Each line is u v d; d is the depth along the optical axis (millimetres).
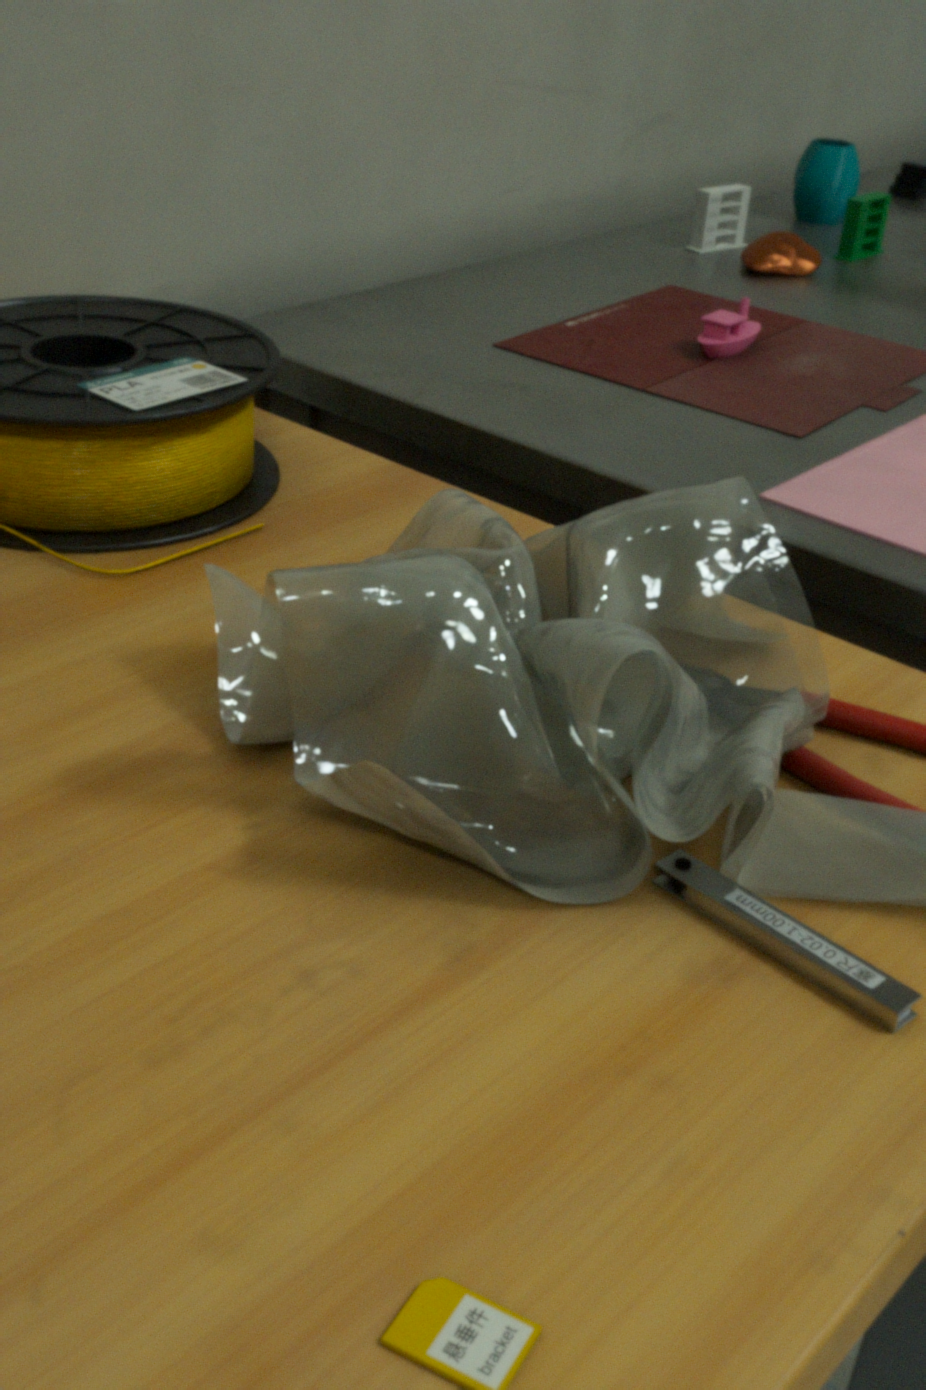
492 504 836
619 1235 416
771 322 1168
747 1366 383
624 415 972
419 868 550
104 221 999
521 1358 378
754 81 1511
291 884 537
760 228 1435
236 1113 444
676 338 1116
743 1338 390
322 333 1073
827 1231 422
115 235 1010
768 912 528
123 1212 411
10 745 600
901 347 1135
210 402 748
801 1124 456
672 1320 393
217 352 818
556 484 914
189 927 514
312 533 788
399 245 1217
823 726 656
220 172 1056
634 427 954
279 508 812
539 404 979
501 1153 438
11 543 747
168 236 1043
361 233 1180
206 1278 395
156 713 628
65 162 961
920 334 1172
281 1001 486
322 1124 443
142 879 534
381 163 1169
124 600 711
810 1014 498
